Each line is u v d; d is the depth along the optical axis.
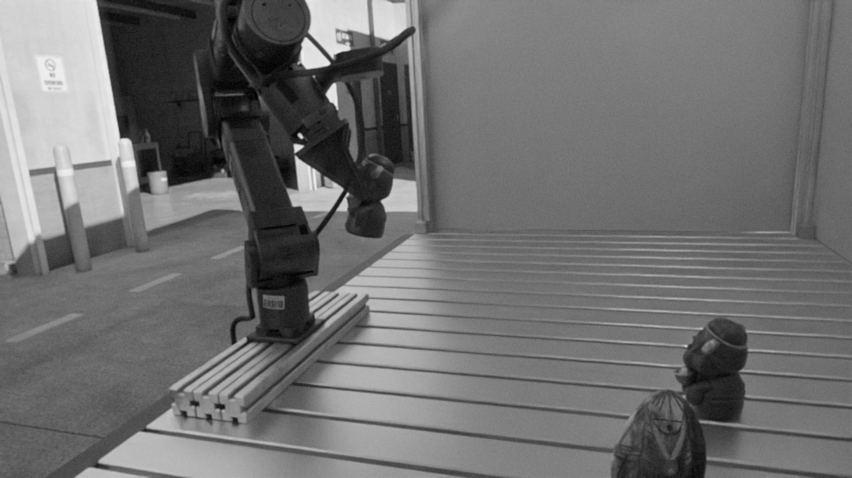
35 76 4.651
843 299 0.797
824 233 1.076
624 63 1.200
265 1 0.514
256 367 0.610
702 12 1.139
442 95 1.326
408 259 1.135
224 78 0.755
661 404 0.372
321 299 0.825
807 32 1.094
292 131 0.590
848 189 0.973
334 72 0.592
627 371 0.622
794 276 0.905
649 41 1.177
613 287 0.899
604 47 1.204
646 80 1.196
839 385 0.569
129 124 12.698
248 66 0.549
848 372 0.594
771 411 0.529
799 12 1.093
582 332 0.732
